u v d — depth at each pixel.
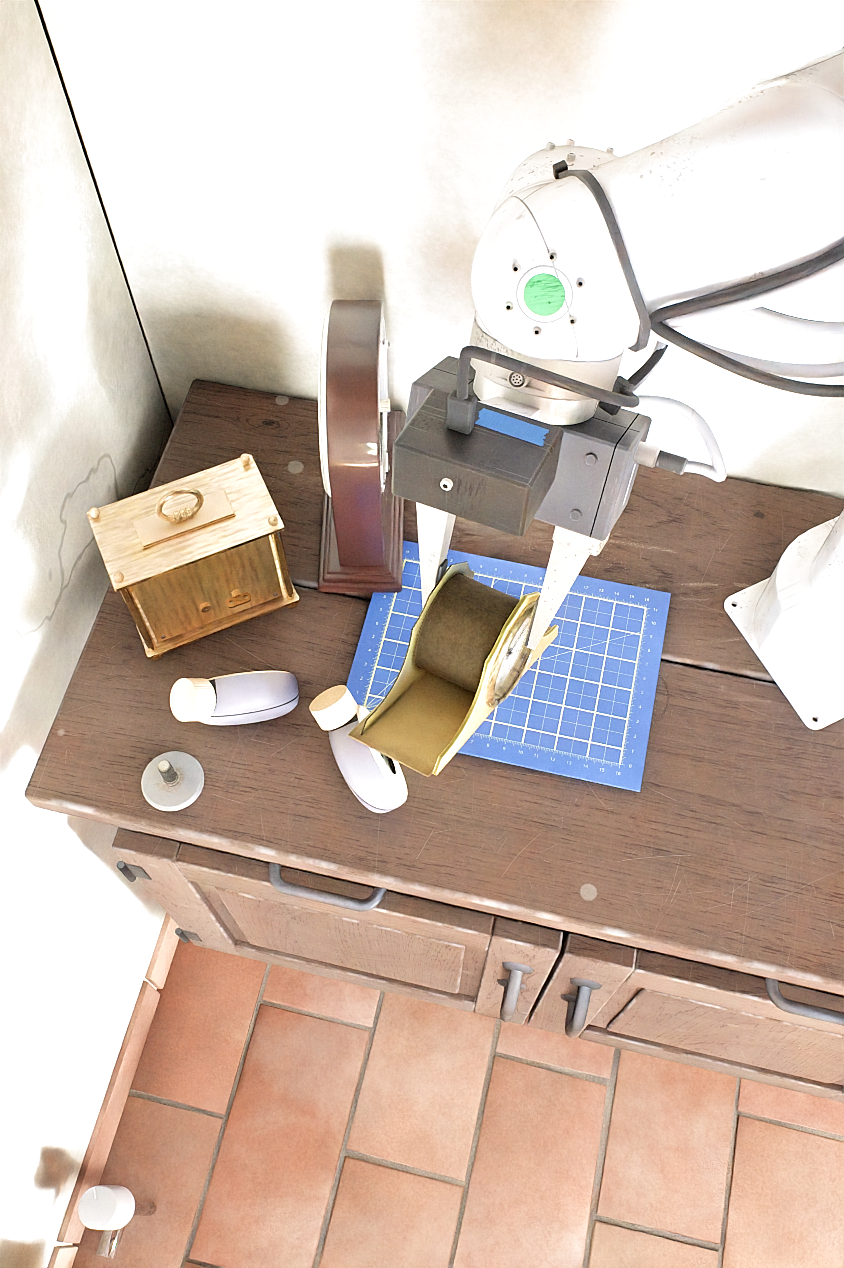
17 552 0.874
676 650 0.928
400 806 0.870
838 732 0.895
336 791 0.876
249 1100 1.448
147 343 1.068
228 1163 1.415
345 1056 1.471
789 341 0.854
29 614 0.916
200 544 0.835
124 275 0.991
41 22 0.782
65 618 0.986
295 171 0.821
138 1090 1.455
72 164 0.837
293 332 0.978
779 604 0.863
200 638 0.927
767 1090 1.449
